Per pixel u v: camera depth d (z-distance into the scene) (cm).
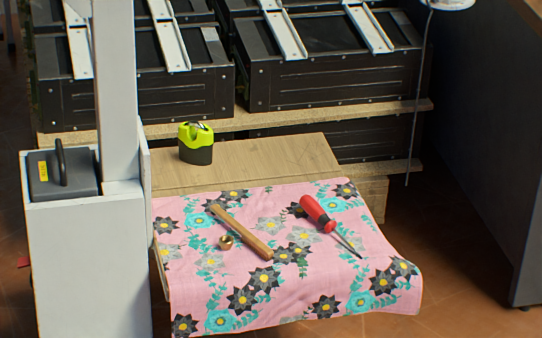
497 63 261.5
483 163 276.0
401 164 293.1
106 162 217.3
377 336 261.7
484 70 269.3
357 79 277.7
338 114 277.9
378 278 220.2
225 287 213.6
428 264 284.4
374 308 224.1
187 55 266.4
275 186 240.8
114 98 209.4
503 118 261.6
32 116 307.7
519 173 256.3
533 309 271.2
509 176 261.8
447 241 292.6
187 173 244.3
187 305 212.9
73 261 218.3
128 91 209.2
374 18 285.3
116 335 227.6
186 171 245.0
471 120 280.5
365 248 223.8
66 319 223.4
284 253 221.7
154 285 274.7
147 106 267.9
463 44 280.2
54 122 264.9
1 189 306.3
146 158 214.3
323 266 218.3
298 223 230.2
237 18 286.7
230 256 220.5
